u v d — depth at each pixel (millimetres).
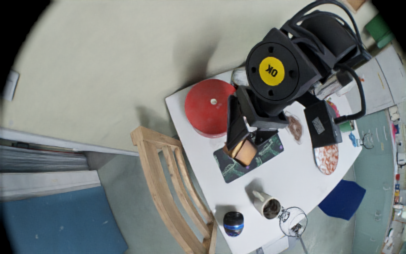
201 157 485
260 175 484
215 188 482
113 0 63
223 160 481
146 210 1196
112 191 1201
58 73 96
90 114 305
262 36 337
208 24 242
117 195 1200
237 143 238
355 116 68
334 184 482
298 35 71
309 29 68
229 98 221
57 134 224
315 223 1190
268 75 96
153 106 525
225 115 402
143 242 1182
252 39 348
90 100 258
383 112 389
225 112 402
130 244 1178
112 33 136
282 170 484
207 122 401
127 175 1208
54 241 287
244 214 478
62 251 320
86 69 164
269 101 109
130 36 175
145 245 1180
